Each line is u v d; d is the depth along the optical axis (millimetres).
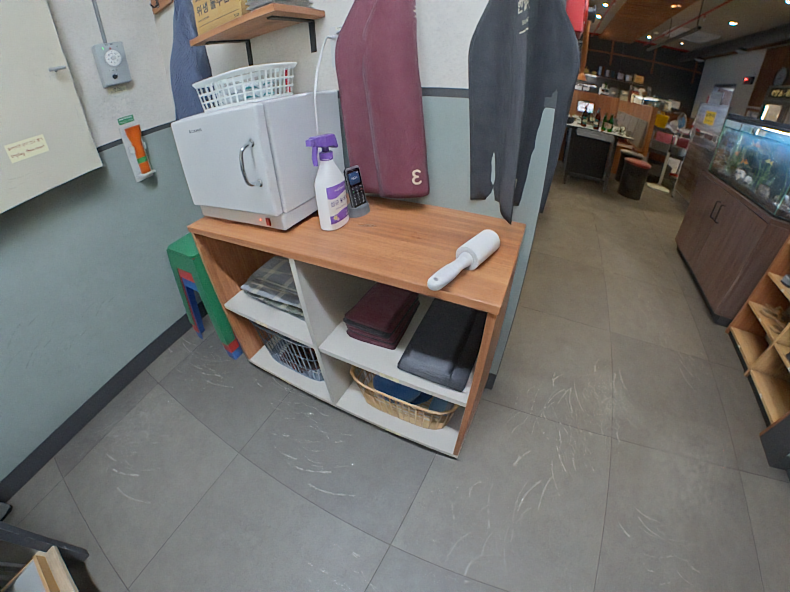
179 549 720
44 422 854
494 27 523
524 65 476
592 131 2811
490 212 825
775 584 453
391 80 636
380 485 957
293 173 727
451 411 923
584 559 688
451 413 985
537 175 704
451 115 711
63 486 797
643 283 1780
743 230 1199
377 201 927
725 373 1140
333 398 1105
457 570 722
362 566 742
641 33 4377
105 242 1029
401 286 616
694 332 1392
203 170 753
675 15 2904
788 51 2327
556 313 1593
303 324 1012
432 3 549
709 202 1603
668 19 3154
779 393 923
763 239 1046
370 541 805
